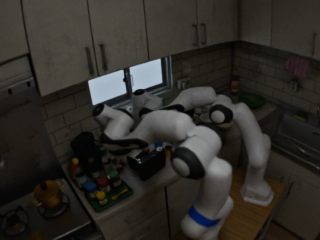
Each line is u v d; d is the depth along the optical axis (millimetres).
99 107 1013
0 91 875
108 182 1367
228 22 1602
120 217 1270
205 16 1448
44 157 1453
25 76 950
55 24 926
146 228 1467
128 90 1769
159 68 1869
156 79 1892
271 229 1824
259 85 2145
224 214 896
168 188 1438
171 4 1259
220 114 1131
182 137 762
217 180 727
